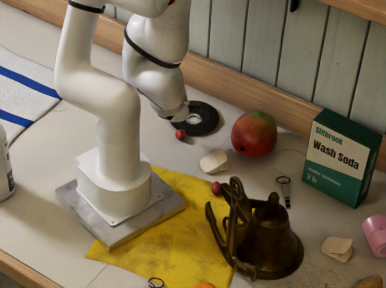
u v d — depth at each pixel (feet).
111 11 6.353
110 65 6.392
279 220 4.773
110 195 4.980
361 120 5.532
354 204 5.313
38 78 6.205
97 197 5.056
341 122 5.132
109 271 4.876
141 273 4.869
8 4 6.960
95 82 4.649
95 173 5.053
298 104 5.697
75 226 5.131
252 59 5.787
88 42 4.757
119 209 5.060
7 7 6.938
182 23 4.803
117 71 6.338
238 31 5.712
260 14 5.512
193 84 6.198
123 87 4.617
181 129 5.745
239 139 5.520
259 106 5.927
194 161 5.618
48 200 5.287
